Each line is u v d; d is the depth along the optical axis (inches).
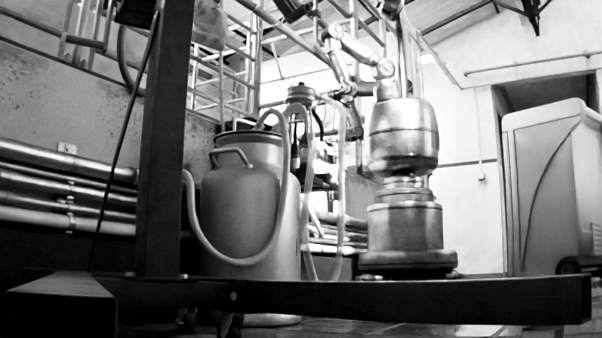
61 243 48.63
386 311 27.15
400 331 51.27
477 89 230.38
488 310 22.93
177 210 35.92
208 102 219.55
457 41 239.70
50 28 88.98
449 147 232.76
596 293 86.01
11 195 44.67
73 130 54.53
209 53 206.16
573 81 249.57
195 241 67.00
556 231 128.19
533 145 137.05
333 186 76.35
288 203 61.53
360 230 115.80
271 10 152.86
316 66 193.77
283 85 200.17
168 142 36.45
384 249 95.37
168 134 36.56
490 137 223.25
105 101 59.03
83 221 51.66
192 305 34.91
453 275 93.04
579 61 206.45
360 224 113.46
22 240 44.65
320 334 50.44
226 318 37.76
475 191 222.51
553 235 128.78
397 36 109.62
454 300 24.35
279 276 58.72
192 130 72.42
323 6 198.61
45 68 51.71
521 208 137.78
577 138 132.66
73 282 15.24
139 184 36.78
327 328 55.89
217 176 61.06
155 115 36.22
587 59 204.56
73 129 54.54
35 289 9.66
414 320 25.79
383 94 101.50
